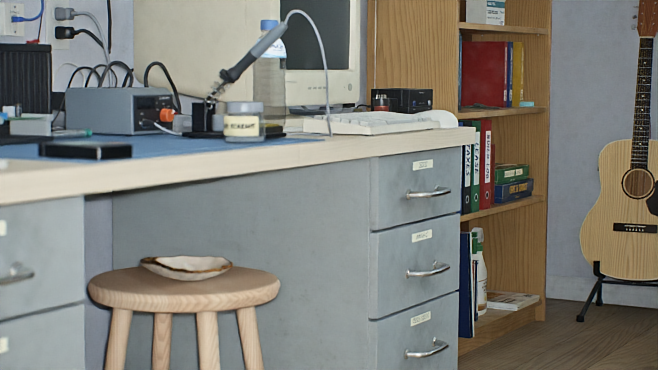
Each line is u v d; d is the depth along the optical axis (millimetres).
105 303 2127
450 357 2703
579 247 4801
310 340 2470
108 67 2414
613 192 4479
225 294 2094
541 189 4389
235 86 2510
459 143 2632
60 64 2670
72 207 1637
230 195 2534
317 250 2447
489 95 4242
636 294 4697
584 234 4493
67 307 1641
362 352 2416
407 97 3245
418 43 3725
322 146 2141
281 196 2477
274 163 2013
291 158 2057
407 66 3748
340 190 2413
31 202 1572
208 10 2545
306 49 2590
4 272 1536
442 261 2642
